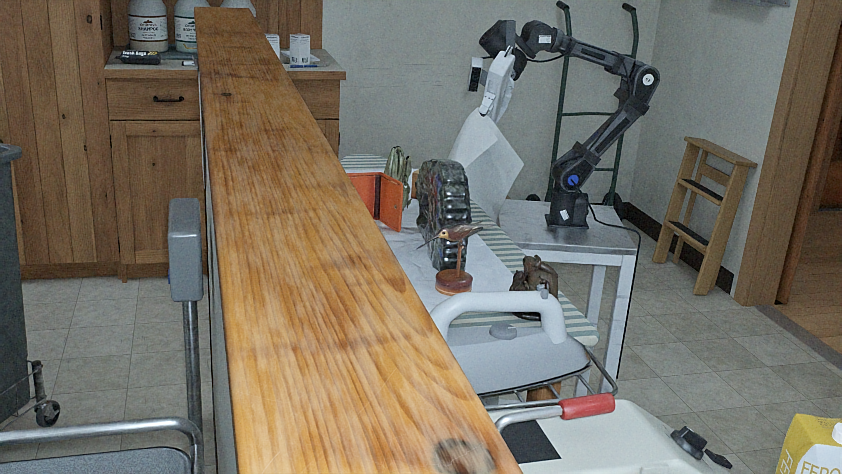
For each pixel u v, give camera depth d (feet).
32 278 11.305
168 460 4.360
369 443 1.458
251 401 1.558
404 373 1.684
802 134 10.973
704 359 10.309
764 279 11.722
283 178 2.826
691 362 10.219
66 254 11.089
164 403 8.736
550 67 13.574
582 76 13.779
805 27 10.409
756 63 11.399
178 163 10.923
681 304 11.771
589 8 13.371
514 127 13.804
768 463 8.369
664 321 11.234
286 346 1.759
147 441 8.113
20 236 10.848
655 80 6.280
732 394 9.571
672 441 3.036
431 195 5.255
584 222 6.673
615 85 13.995
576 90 13.845
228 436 3.481
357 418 1.527
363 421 1.519
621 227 6.692
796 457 2.551
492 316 4.648
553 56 13.516
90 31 10.157
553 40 6.129
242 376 1.638
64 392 8.818
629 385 9.625
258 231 2.361
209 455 7.966
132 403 8.702
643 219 14.428
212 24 6.155
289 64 11.147
